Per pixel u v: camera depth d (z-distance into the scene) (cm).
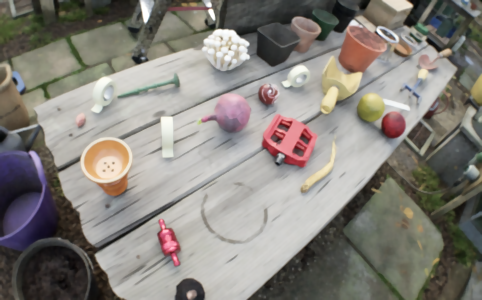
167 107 57.0
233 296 38.7
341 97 68.3
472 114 167.0
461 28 263.0
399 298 123.6
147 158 48.9
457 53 368.0
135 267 37.7
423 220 156.9
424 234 150.8
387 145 65.8
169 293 36.8
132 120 53.0
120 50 184.3
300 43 77.7
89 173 37.2
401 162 182.2
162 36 203.3
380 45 78.0
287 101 66.0
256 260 42.6
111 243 40.9
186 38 207.7
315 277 123.2
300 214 49.3
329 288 121.0
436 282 132.7
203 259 40.9
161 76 61.8
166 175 47.9
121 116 52.9
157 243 40.7
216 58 64.8
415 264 137.3
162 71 62.7
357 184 56.2
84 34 187.4
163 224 40.9
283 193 51.1
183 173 49.0
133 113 54.1
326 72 69.8
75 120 49.8
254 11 73.9
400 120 62.7
